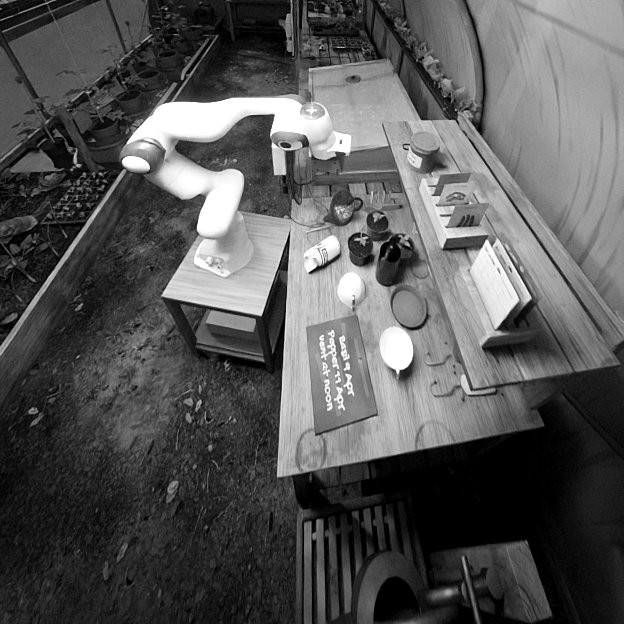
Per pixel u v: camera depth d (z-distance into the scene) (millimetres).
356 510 932
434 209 740
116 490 1058
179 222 1931
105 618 870
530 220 757
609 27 922
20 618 862
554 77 697
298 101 900
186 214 1981
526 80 1273
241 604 901
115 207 1868
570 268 642
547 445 986
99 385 1273
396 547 869
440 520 1053
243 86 3385
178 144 2530
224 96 3186
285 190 1259
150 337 1419
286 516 1035
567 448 910
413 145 878
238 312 1043
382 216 1109
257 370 1353
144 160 774
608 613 925
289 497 1069
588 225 797
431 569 881
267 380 1326
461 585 543
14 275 1457
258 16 4687
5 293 1393
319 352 843
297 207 1247
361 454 696
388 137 1039
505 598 548
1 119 2095
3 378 1182
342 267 1053
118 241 1802
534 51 717
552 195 926
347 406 756
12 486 1047
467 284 592
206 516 1023
